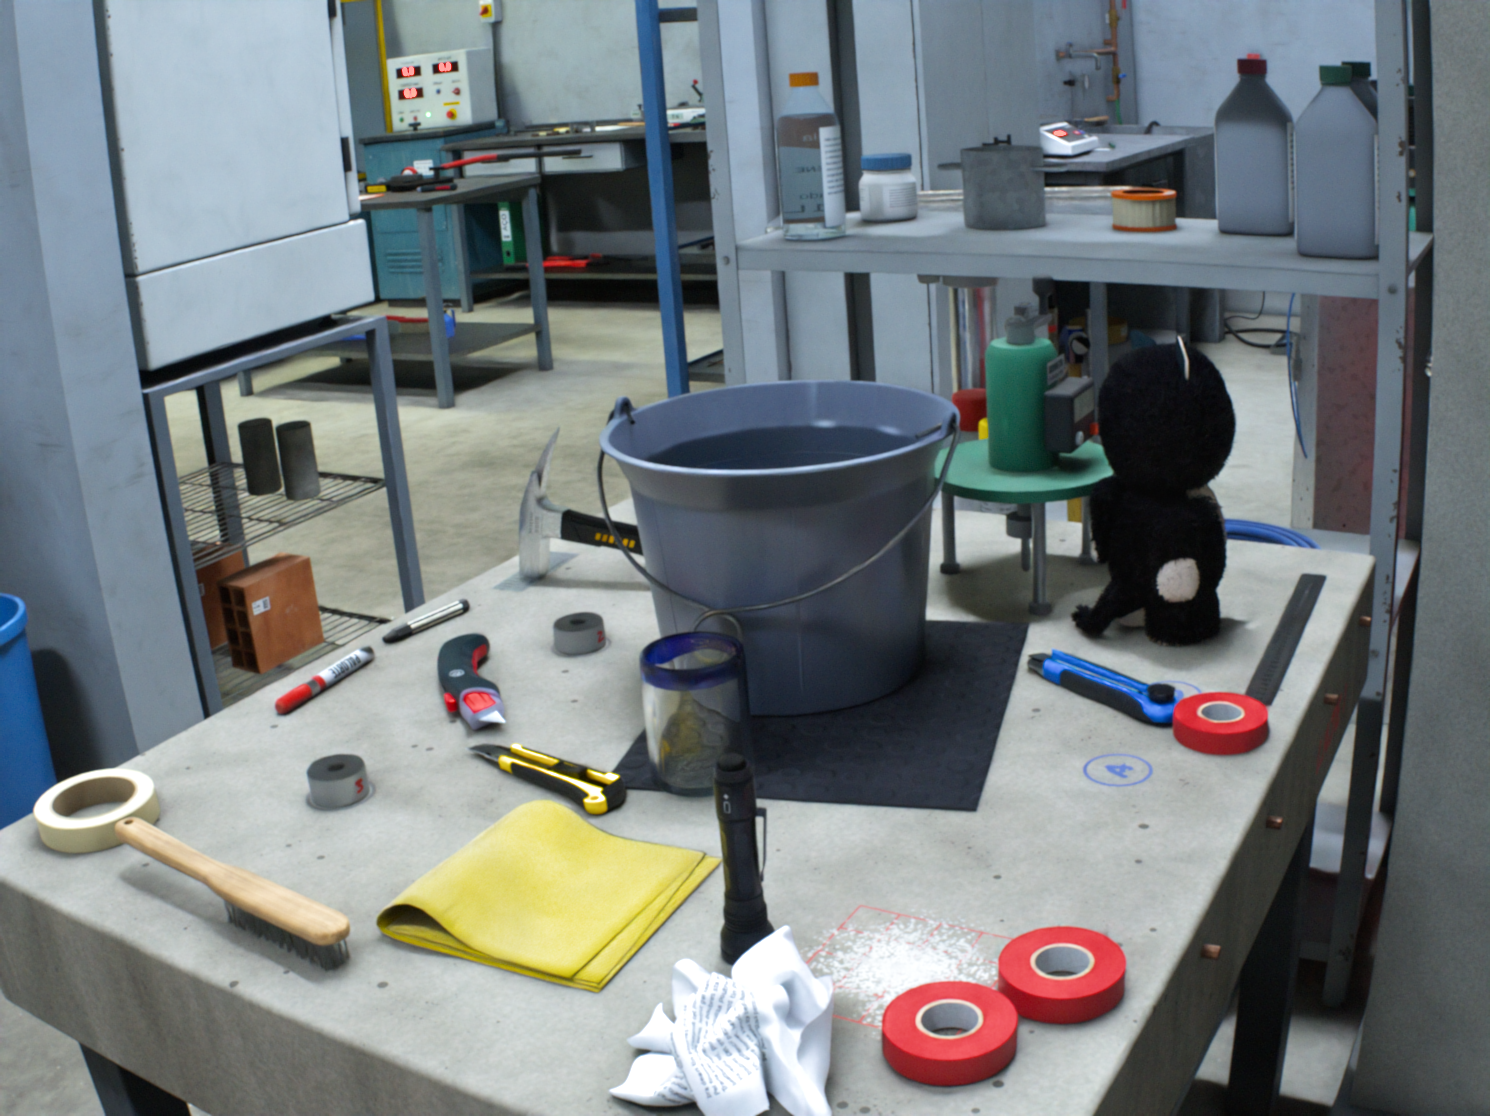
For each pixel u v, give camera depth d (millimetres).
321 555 4176
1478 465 1382
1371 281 1644
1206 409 1317
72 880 1108
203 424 3374
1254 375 5382
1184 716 1212
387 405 3050
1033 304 2184
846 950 977
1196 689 1301
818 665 1292
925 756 1223
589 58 7762
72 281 2324
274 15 2648
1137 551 1377
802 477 1209
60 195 2276
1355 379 2537
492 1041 904
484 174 7460
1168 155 5083
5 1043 2050
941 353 3788
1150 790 1141
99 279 2372
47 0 2181
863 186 2221
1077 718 1270
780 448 1488
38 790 2429
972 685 1344
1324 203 1722
